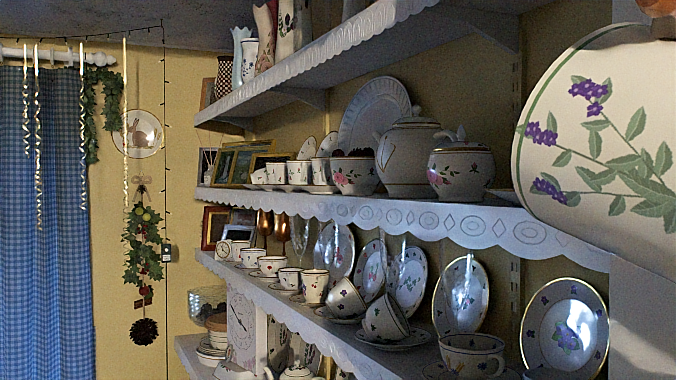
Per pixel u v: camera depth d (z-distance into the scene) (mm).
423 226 774
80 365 2210
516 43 904
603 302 760
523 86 904
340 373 1534
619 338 296
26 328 2119
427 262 1180
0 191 2131
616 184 189
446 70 1109
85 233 2208
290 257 1987
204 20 2011
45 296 2131
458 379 795
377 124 1348
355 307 1143
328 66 1312
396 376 852
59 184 2156
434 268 1156
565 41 832
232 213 2282
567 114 205
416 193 933
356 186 1103
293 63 1261
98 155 2314
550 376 676
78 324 2196
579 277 813
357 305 1143
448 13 853
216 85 2102
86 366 2227
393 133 936
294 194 1266
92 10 1891
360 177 1094
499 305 974
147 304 2374
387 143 938
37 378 2183
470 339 841
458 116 1075
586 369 760
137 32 2173
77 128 2159
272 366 2028
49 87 2141
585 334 784
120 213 2352
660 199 177
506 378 803
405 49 1142
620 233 195
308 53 1174
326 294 1320
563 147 205
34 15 1947
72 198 2155
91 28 2115
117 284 2355
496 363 770
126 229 2363
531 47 896
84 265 2204
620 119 189
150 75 2385
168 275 2434
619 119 190
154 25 2075
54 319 2196
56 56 2150
